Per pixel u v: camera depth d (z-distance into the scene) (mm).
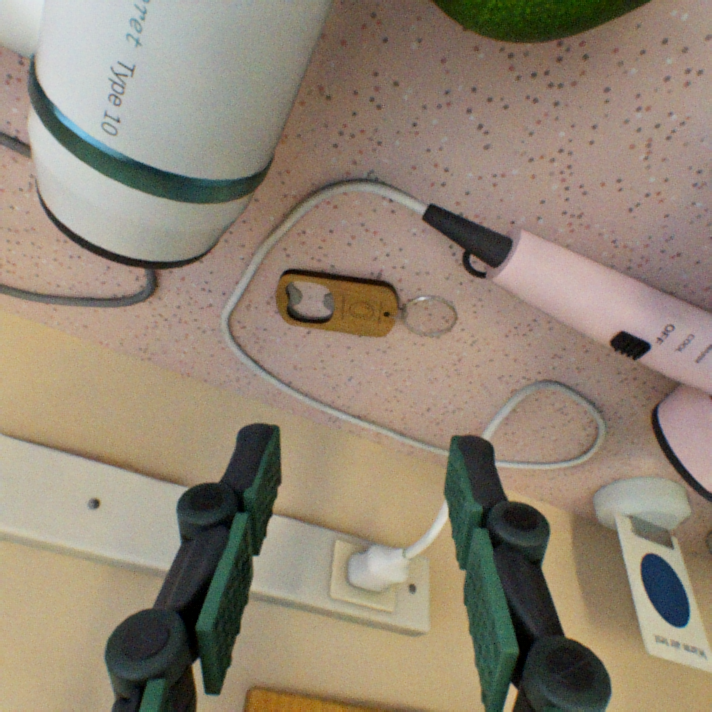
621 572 470
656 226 250
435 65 205
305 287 299
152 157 158
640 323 244
